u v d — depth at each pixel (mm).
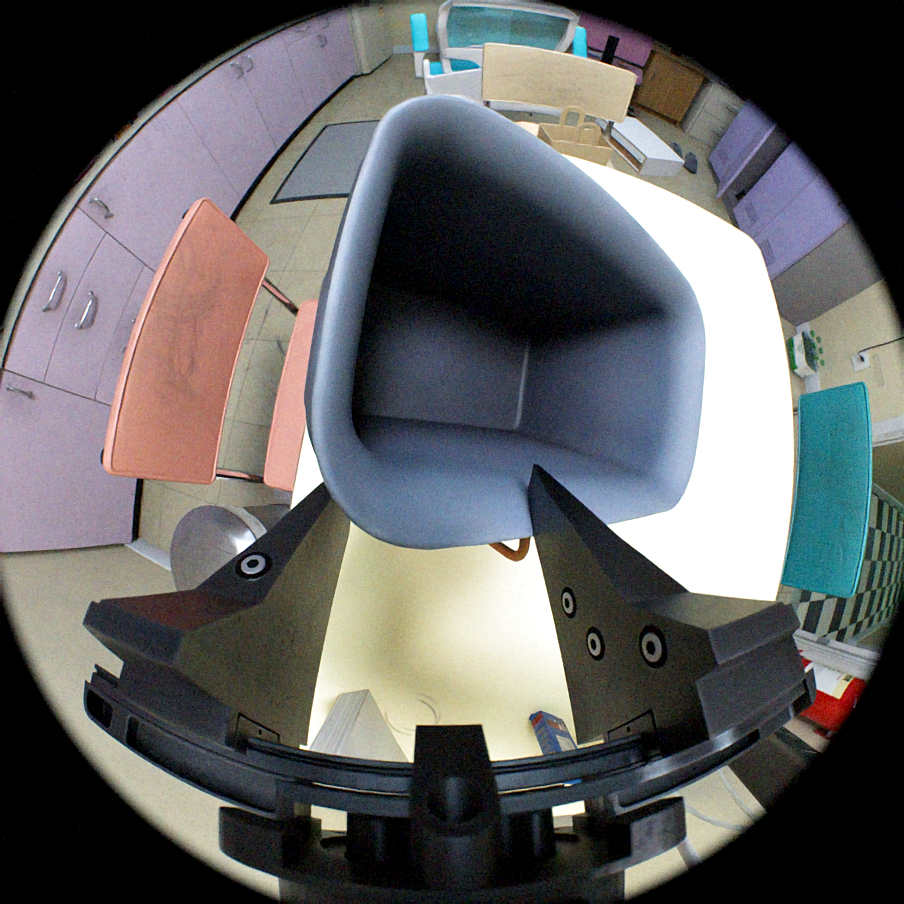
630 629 57
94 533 763
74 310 510
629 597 60
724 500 352
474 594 344
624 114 536
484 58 424
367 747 258
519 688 334
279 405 652
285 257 1170
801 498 462
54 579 446
